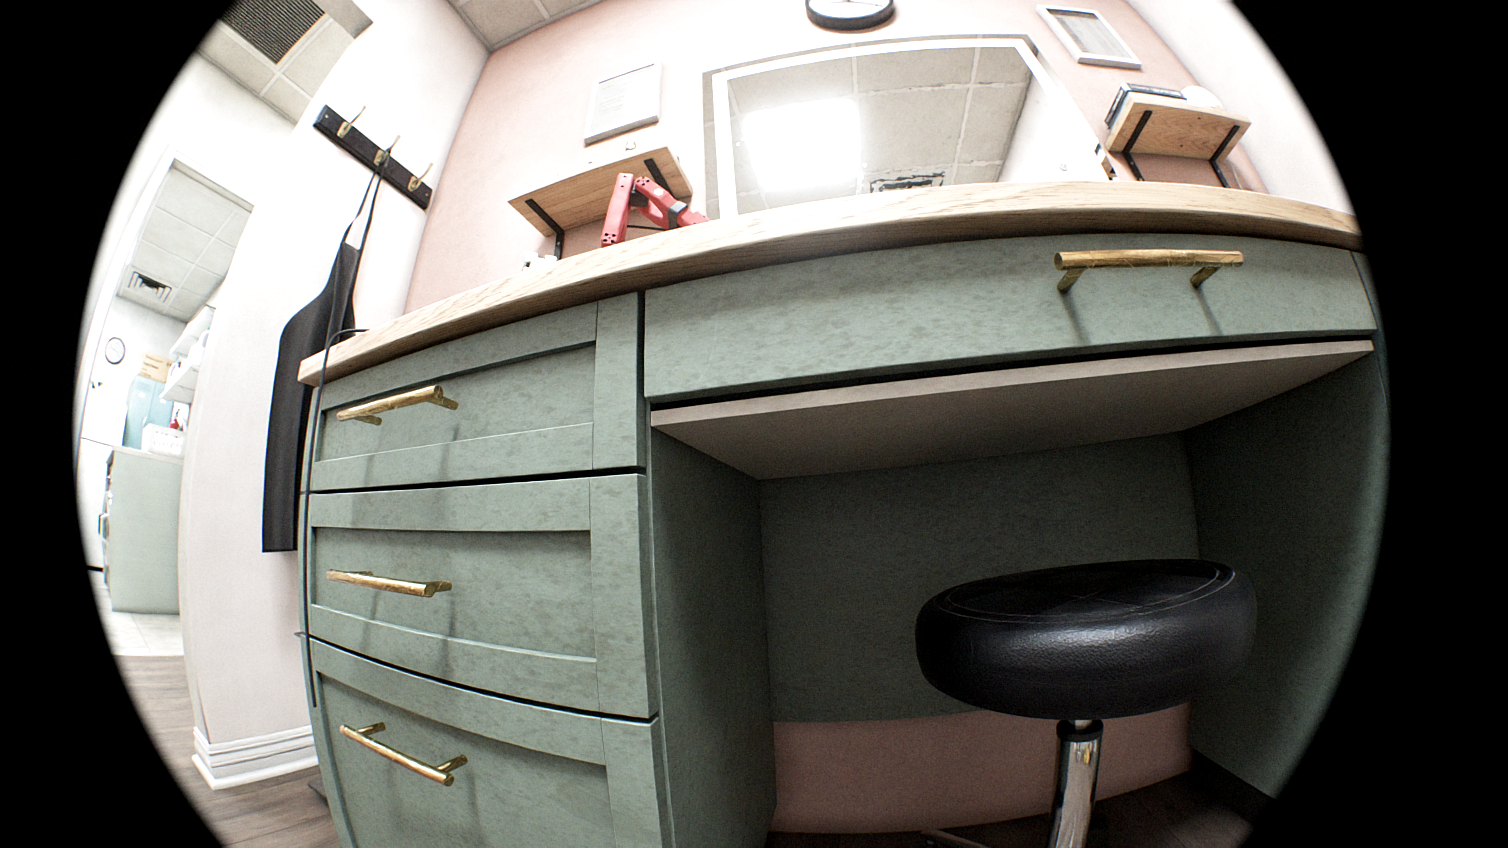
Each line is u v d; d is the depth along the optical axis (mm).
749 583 603
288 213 752
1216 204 218
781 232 304
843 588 670
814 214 300
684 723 327
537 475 345
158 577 1222
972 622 328
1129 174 701
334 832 435
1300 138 395
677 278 347
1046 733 564
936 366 290
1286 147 457
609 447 327
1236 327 220
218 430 606
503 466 350
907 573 650
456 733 322
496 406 375
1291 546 312
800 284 316
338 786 346
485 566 345
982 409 346
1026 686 260
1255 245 220
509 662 314
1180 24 610
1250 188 599
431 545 366
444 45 1193
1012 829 510
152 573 1187
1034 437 506
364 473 402
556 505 329
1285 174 497
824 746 657
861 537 680
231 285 635
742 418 335
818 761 653
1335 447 241
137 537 1131
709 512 464
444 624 346
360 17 824
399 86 1036
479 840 294
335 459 424
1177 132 602
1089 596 314
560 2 1298
